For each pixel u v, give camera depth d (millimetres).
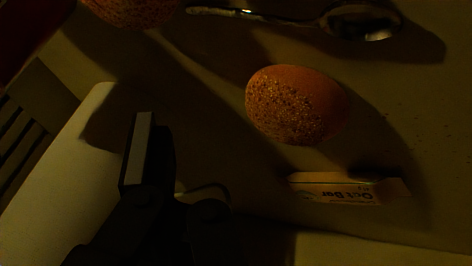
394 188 351
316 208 460
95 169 353
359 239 472
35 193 339
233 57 308
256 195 493
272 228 525
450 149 301
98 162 356
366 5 228
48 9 286
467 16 213
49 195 337
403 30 235
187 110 394
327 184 372
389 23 228
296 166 403
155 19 264
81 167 351
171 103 395
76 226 331
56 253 318
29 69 468
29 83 469
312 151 371
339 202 385
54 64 418
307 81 271
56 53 399
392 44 246
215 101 364
